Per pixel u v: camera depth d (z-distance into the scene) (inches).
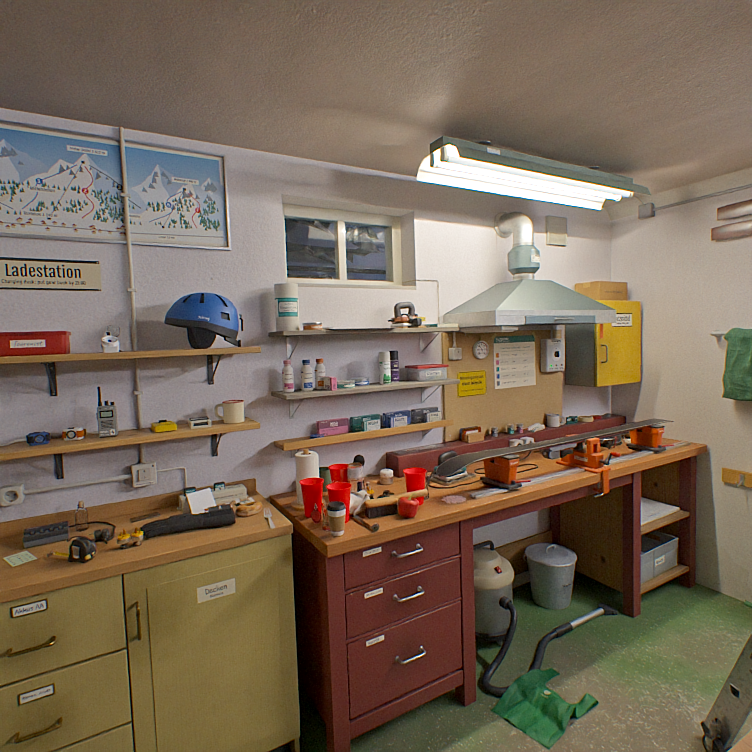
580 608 105.76
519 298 93.57
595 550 109.47
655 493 118.79
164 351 65.45
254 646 65.16
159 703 59.42
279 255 83.38
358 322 91.58
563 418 114.81
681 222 112.71
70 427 69.05
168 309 74.90
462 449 99.25
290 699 68.19
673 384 116.55
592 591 112.49
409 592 72.43
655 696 79.73
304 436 87.01
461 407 103.95
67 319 68.36
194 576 60.90
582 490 92.06
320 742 72.84
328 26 49.37
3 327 64.79
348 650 67.58
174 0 44.91
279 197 82.98
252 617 64.87
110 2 44.89
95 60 53.89
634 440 107.64
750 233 99.44
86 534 65.17
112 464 71.89
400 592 71.61
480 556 95.89
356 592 67.87
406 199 95.86
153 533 62.83
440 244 100.47
